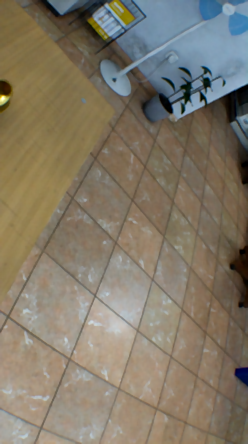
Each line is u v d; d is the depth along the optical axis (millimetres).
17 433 993
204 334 2130
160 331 1793
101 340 1461
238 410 2214
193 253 2334
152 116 2427
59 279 1406
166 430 1557
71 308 1401
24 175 362
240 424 2183
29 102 401
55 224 1488
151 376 1620
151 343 1705
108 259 1670
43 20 1907
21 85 399
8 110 371
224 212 3028
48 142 405
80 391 1274
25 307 1236
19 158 363
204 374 1992
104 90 2149
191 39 2201
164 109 2346
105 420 1304
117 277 1677
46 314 1297
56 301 1356
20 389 1084
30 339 1201
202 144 3158
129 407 1434
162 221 2152
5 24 409
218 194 3049
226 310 2482
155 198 2176
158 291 1892
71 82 479
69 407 1203
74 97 473
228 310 2508
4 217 326
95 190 1762
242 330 2620
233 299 2637
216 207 2912
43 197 373
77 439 1161
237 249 3014
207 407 1908
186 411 1736
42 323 1267
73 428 1172
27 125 387
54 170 398
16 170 355
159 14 2134
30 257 1333
